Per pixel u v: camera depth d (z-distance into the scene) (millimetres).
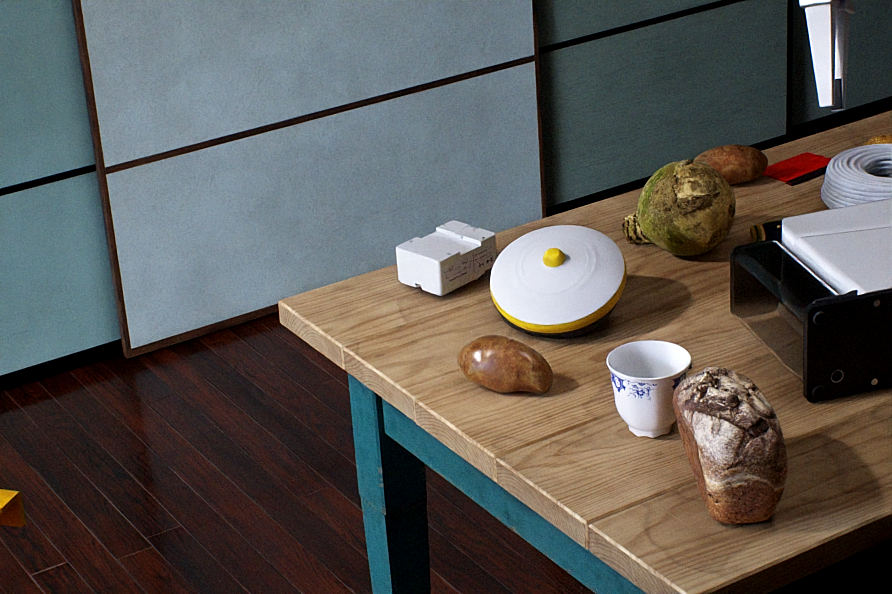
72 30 3672
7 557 3296
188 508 3405
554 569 3161
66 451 3616
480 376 2103
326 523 3332
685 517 1867
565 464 1971
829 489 1897
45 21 3638
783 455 1824
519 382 2090
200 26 3777
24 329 3821
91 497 3459
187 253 3925
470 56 4138
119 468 3546
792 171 2634
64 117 3721
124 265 3857
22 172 3711
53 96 3695
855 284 2046
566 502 1905
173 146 3830
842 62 2040
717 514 1840
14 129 3674
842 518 1848
